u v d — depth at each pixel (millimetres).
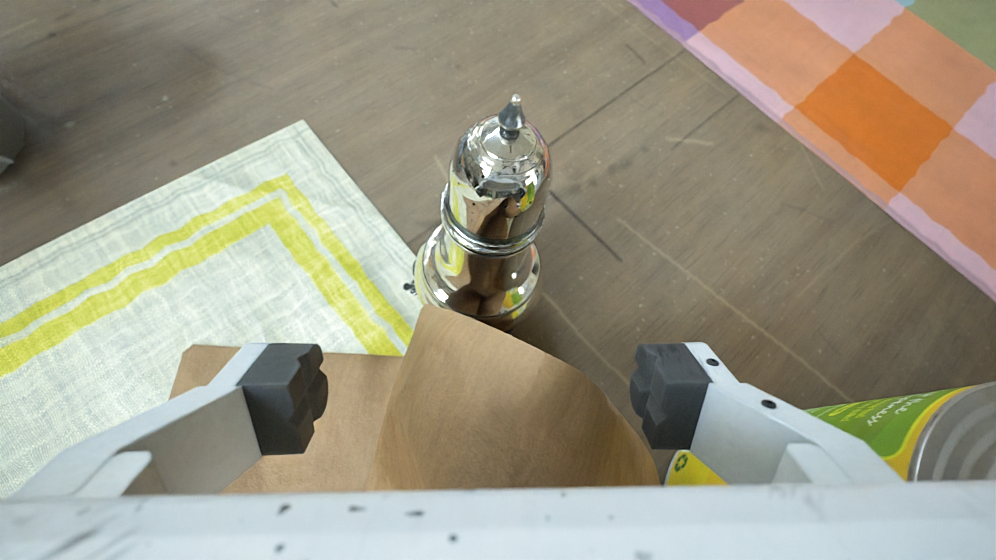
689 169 236
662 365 91
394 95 231
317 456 160
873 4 305
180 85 217
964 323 222
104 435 67
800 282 219
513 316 159
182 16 233
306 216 199
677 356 94
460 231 120
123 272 181
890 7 306
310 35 238
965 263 234
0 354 165
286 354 90
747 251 222
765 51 275
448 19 254
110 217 189
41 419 159
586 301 202
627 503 51
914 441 90
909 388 206
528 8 265
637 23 272
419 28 249
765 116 257
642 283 209
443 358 109
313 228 198
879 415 106
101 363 168
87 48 219
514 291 154
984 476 88
